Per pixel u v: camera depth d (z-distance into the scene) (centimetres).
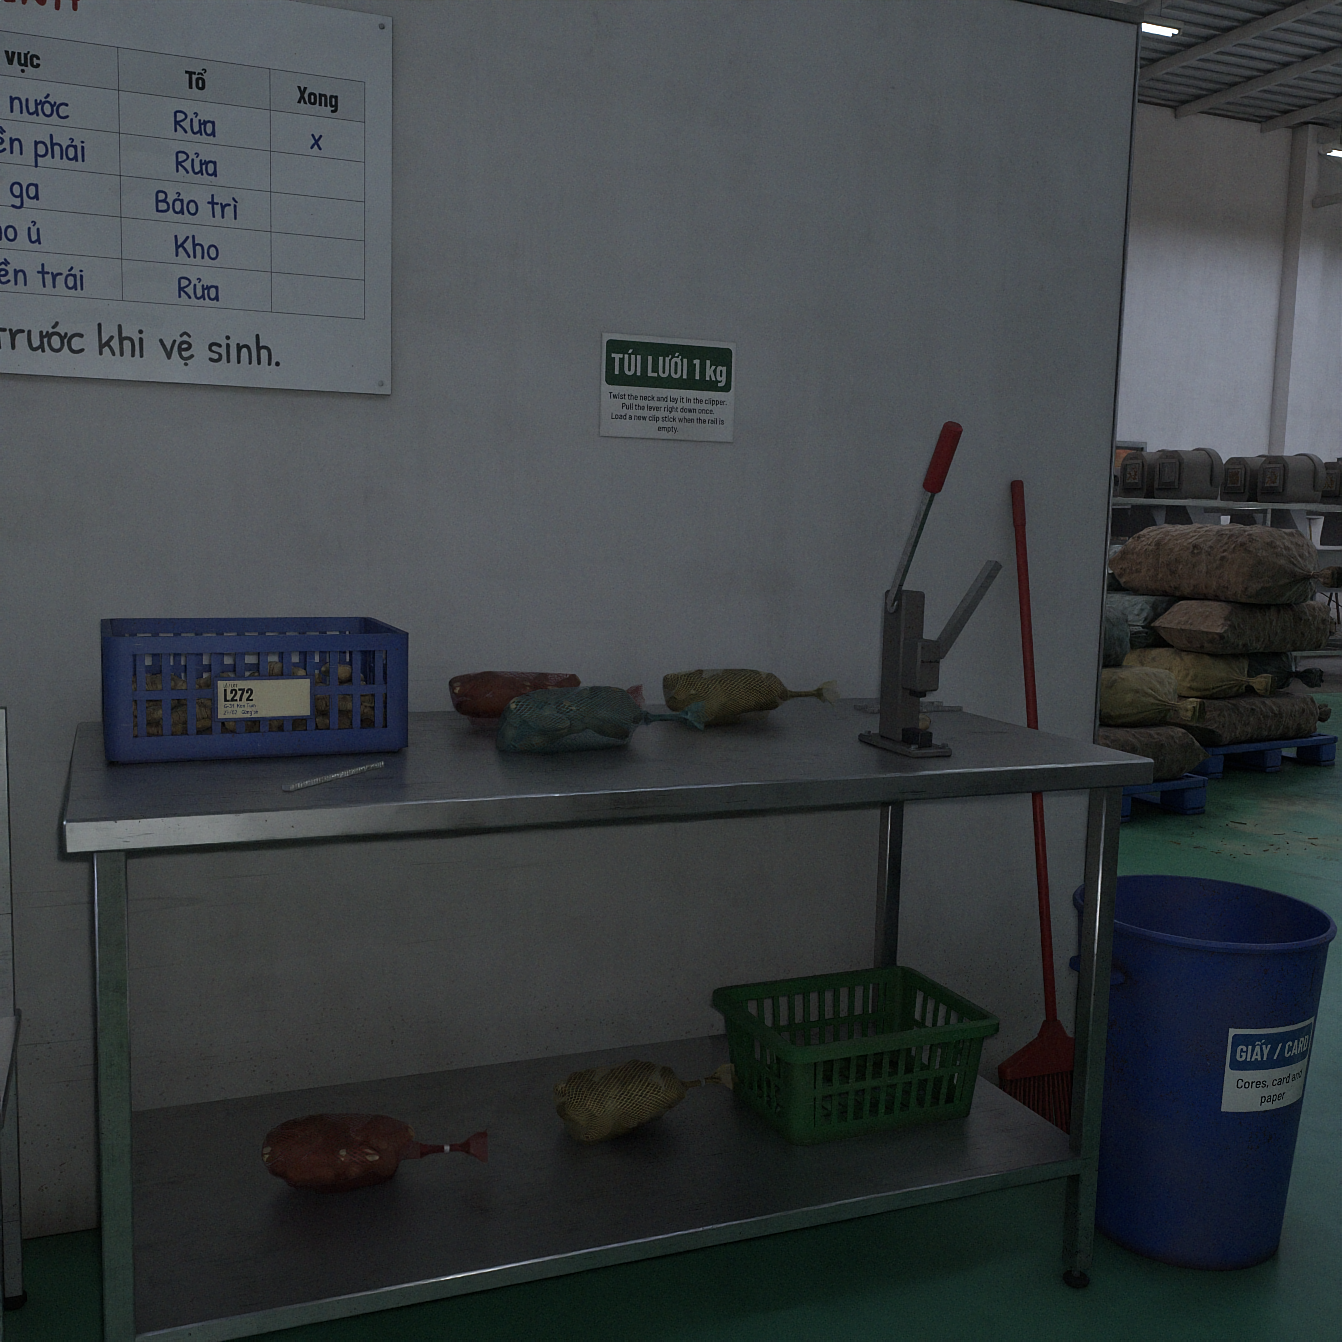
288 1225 185.2
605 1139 212.9
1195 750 560.4
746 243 247.3
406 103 222.2
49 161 202.7
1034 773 195.6
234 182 212.7
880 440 262.4
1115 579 726.2
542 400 236.4
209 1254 177.5
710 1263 218.6
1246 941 243.6
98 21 203.1
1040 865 268.2
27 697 211.1
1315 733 701.1
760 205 247.5
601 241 237.1
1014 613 278.7
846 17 249.6
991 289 267.8
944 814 277.8
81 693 214.0
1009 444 273.5
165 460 214.7
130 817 150.3
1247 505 984.1
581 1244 182.3
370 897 235.0
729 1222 189.0
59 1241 220.1
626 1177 200.9
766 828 262.7
